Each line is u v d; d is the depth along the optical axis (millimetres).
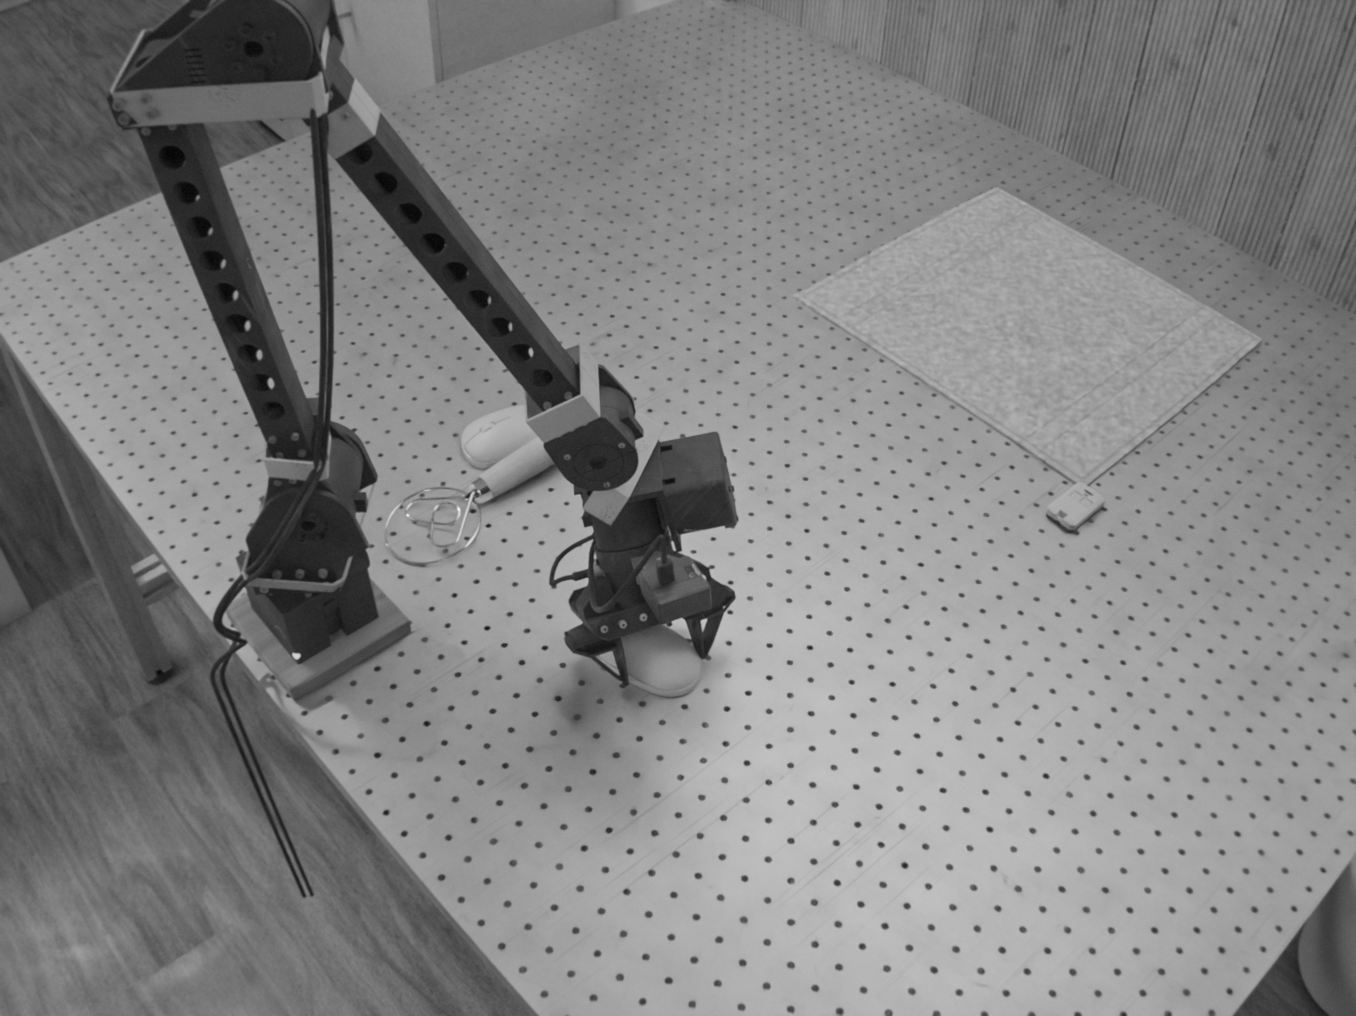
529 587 1158
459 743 1038
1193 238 1606
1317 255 1507
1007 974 904
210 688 2044
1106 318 1465
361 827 1876
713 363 1388
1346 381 1409
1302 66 1398
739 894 949
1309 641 1132
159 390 1339
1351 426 1352
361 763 1021
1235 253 1590
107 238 1546
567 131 1738
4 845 1813
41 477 2378
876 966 909
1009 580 1179
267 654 1073
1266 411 1364
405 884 1813
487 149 1700
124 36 3784
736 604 1151
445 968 1723
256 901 1780
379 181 823
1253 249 1577
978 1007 886
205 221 833
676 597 938
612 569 1030
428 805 996
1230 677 1102
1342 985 1605
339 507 962
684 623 1134
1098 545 1213
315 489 952
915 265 1525
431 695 1071
